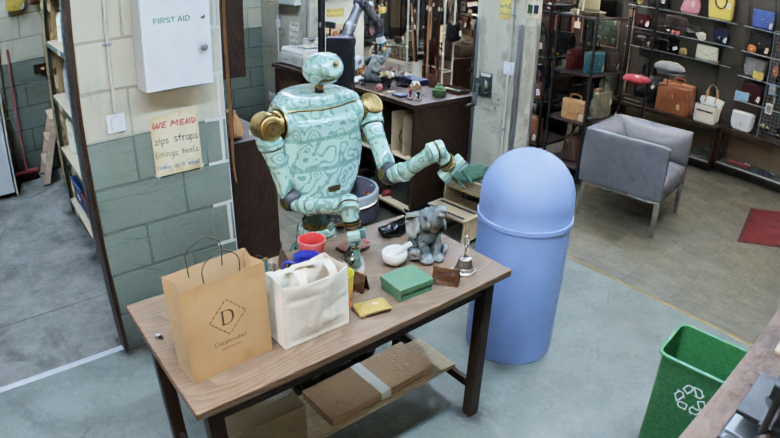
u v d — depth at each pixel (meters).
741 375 1.464
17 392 2.453
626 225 4.428
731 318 3.246
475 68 4.023
